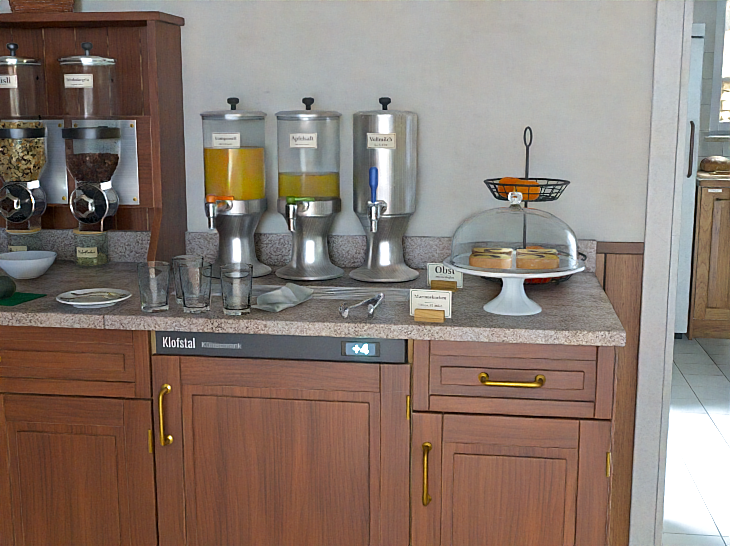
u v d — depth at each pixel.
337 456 1.981
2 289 2.093
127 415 2.030
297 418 1.979
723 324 5.418
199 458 2.026
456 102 2.447
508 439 1.921
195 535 2.066
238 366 1.976
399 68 2.453
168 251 2.459
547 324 1.892
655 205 2.407
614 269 2.459
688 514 3.130
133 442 2.039
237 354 1.971
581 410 1.890
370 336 1.904
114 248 2.626
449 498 1.969
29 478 2.092
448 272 2.221
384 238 2.333
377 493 1.989
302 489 2.005
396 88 2.463
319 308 2.039
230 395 1.998
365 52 2.458
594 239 2.459
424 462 1.911
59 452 2.071
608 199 2.436
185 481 2.047
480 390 1.919
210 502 2.041
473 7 2.400
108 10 2.534
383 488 1.977
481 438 1.929
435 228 2.512
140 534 2.076
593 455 1.902
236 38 2.499
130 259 2.625
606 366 1.867
